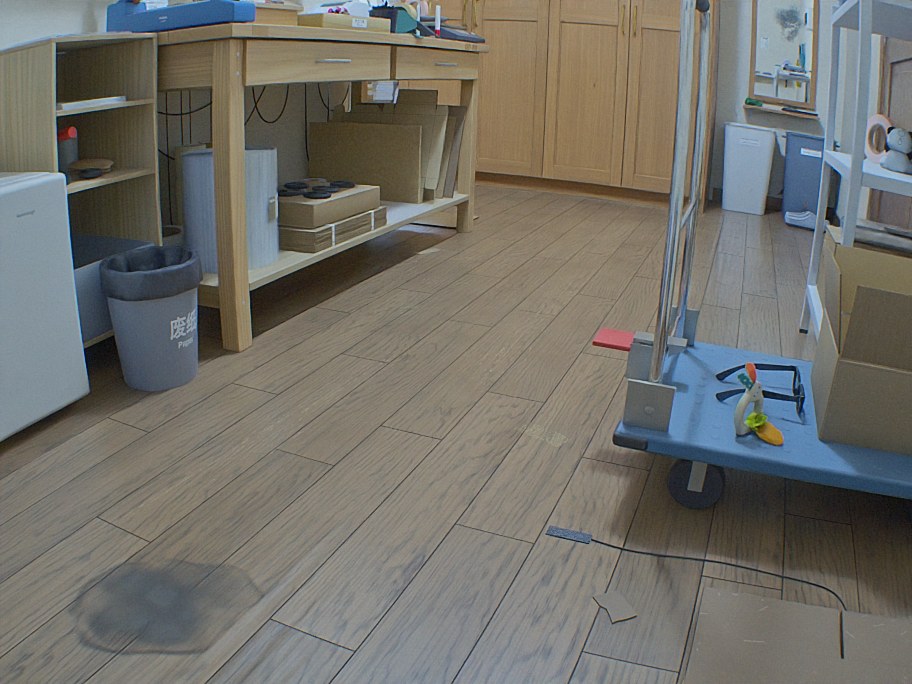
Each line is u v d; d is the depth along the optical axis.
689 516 1.142
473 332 1.921
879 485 0.965
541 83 3.856
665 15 3.466
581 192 4.032
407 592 0.963
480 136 4.106
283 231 2.023
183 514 1.101
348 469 1.263
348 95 3.095
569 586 0.981
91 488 1.143
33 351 1.255
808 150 3.627
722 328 2.020
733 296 2.328
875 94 2.678
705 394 1.245
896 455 1.026
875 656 0.770
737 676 0.770
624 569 1.015
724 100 4.023
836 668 0.761
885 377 1.006
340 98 3.041
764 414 1.170
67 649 0.783
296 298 2.148
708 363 1.379
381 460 1.297
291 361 1.703
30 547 0.967
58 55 1.601
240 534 1.065
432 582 0.986
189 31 1.470
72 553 0.971
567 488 1.225
